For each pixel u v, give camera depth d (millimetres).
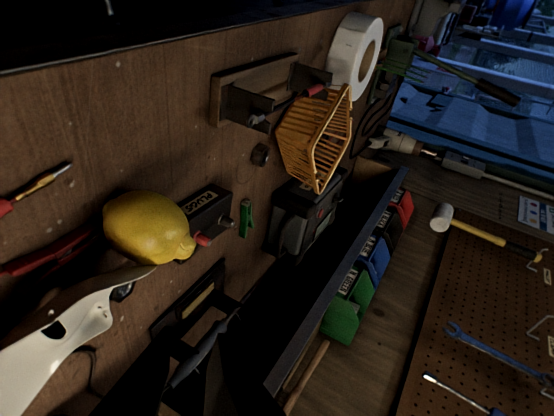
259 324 858
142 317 479
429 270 1077
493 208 1395
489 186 1527
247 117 417
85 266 352
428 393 755
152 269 319
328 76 518
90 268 359
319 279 994
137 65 311
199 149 440
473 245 1166
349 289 780
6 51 254
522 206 1428
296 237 726
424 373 720
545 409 762
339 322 799
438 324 899
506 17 4799
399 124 1829
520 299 1003
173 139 391
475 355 842
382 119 1424
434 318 913
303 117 683
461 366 815
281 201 699
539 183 1551
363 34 643
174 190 429
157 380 60
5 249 273
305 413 712
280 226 683
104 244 363
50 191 287
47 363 342
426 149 1340
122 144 332
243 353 795
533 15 9209
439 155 1696
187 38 351
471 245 1164
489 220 1290
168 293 513
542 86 3807
